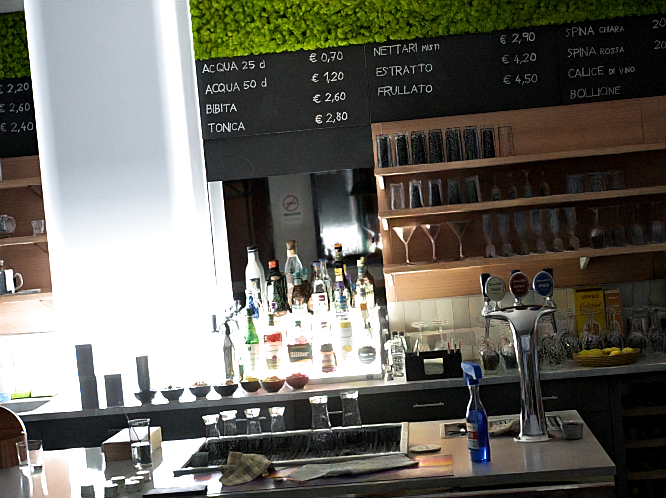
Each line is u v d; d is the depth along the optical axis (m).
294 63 6.204
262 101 6.222
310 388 5.749
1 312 6.357
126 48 5.807
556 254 5.895
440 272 6.203
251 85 6.223
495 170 6.166
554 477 3.690
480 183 6.173
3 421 4.573
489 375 5.652
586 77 6.114
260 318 6.082
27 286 6.343
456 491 3.722
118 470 4.268
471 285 6.196
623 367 5.563
